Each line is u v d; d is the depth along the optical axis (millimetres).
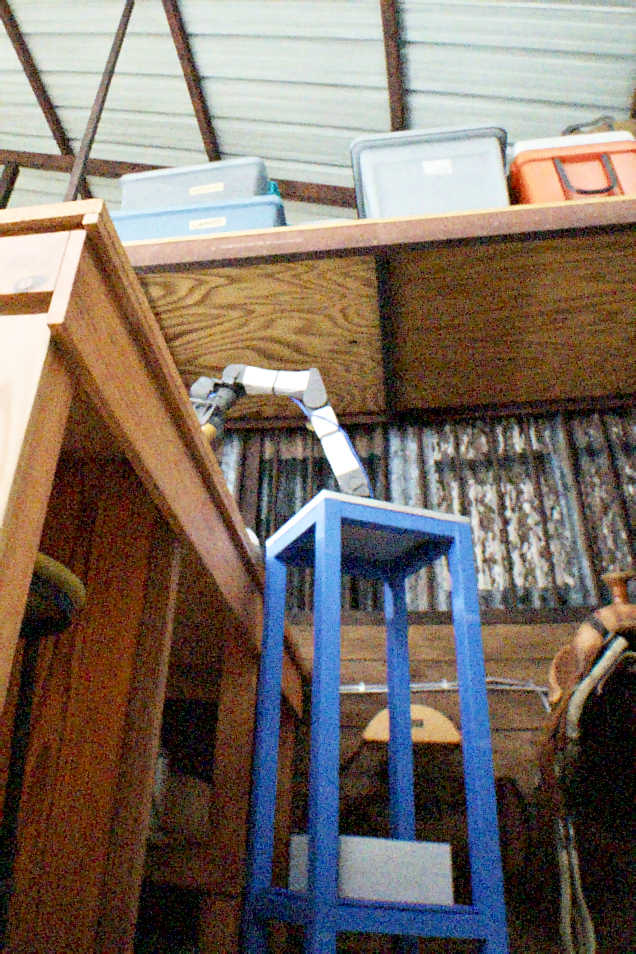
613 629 1930
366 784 2383
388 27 3615
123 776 1036
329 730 1246
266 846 1334
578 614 2564
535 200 2467
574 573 2732
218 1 4039
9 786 858
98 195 5882
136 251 2752
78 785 1045
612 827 2077
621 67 3250
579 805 2144
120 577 1274
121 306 1062
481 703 1331
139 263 2705
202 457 1364
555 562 2786
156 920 2242
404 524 1562
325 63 4034
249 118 4636
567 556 2795
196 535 1341
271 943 2047
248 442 3560
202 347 3189
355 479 1773
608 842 2052
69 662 1188
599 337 2817
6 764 1091
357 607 2914
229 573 1579
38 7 4655
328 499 1562
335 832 1133
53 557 1333
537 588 2742
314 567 1786
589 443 3085
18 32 4866
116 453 1437
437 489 3156
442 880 1154
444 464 3240
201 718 2708
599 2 3107
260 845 1334
